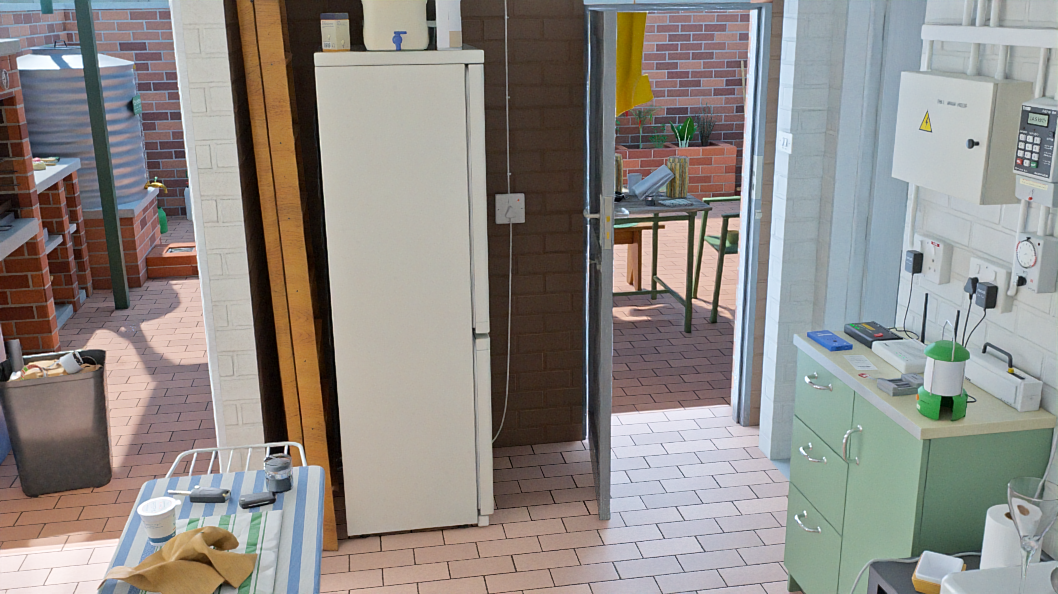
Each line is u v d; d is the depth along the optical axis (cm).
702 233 632.4
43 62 641.3
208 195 310.3
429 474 356.8
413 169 325.8
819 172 388.4
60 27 833.7
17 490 400.3
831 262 387.9
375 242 330.2
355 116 317.9
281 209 321.9
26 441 386.0
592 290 415.1
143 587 170.9
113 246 623.2
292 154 318.4
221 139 306.3
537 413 432.8
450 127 324.1
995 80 249.3
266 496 204.0
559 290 419.0
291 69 344.0
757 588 329.3
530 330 421.6
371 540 360.7
